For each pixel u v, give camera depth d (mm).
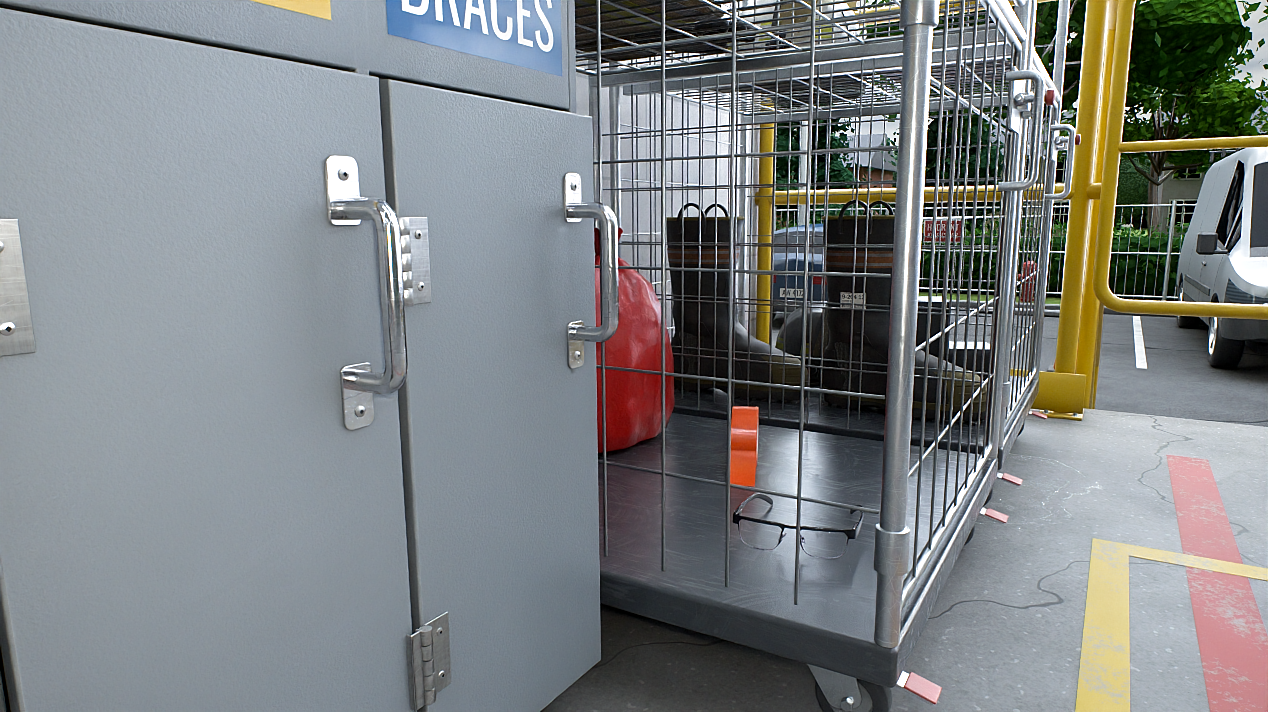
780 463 1249
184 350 422
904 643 734
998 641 987
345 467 518
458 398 603
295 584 493
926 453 816
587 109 1663
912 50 627
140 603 413
